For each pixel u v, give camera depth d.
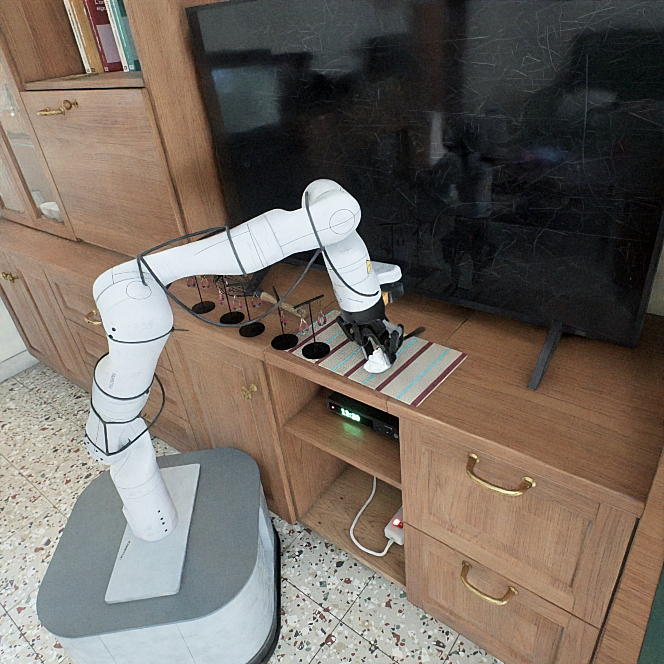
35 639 1.281
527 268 0.873
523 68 0.731
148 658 1.042
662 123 0.660
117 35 1.409
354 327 0.891
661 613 0.478
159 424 1.683
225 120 1.163
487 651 1.071
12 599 1.382
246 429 1.292
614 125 0.694
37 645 1.267
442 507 0.936
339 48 0.898
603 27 0.651
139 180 1.311
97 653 1.014
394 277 0.846
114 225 1.514
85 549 1.141
